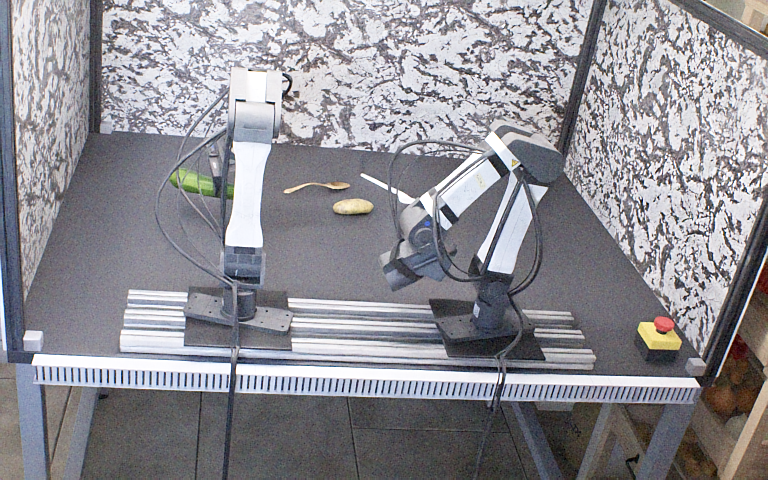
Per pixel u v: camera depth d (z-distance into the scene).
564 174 2.636
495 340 1.724
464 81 2.505
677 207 1.985
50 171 1.852
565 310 1.936
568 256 2.167
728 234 1.777
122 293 1.739
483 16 2.418
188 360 1.588
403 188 2.374
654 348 1.786
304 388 1.617
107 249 1.876
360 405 2.988
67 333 1.598
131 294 1.694
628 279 2.108
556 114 2.595
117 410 2.779
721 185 1.813
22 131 1.545
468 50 2.461
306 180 2.328
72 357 1.544
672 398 1.762
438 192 1.558
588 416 2.767
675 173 2.003
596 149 2.433
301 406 2.938
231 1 2.304
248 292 1.619
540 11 2.432
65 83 1.957
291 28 2.362
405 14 2.386
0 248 1.428
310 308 1.745
